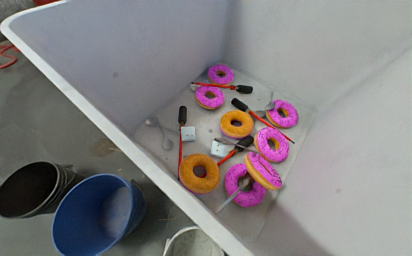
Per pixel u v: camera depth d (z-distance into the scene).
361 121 0.279
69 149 0.968
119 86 0.325
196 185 0.306
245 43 0.522
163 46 0.359
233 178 0.351
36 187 0.751
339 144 0.290
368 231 0.155
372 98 0.297
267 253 0.254
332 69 0.414
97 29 0.238
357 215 0.175
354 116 0.308
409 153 0.171
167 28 0.340
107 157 0.950
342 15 0.340
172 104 0.503
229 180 0.348
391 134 0.208
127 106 0.373
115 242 0.537
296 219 0.255
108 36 0.255
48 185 0.807
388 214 0.150
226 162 0.405
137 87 0.365
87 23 0.224
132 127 0.431
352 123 0.299
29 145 0.971
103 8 0.229
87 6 0.213
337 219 0.193
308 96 0.502
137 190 0.763
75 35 0.221
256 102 0.523
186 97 0.522
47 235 0.734
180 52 0.417
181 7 0.339
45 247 0.710
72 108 1.138
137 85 0.362
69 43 0.220
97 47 0.251
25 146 0.966
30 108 1.123
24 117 1.080
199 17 0.401
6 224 0.750
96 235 0.690
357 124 0.284
